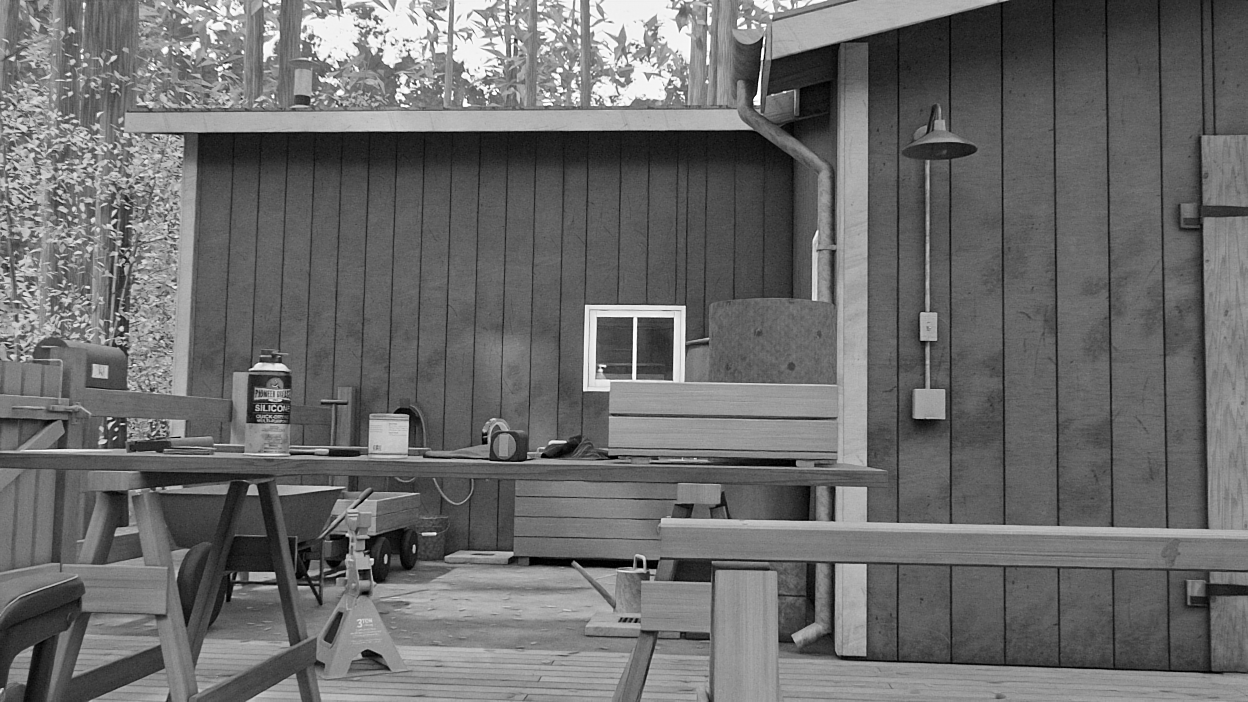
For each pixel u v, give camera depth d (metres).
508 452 2.455
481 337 7.892
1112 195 4.371
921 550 1.184
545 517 7.290
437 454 2.645
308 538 5.295
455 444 7.850
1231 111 4.358
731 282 7.778
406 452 2.526
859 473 2.288
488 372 7.869
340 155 8.075
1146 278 4.337
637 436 2.472
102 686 2.670
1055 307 4.370
